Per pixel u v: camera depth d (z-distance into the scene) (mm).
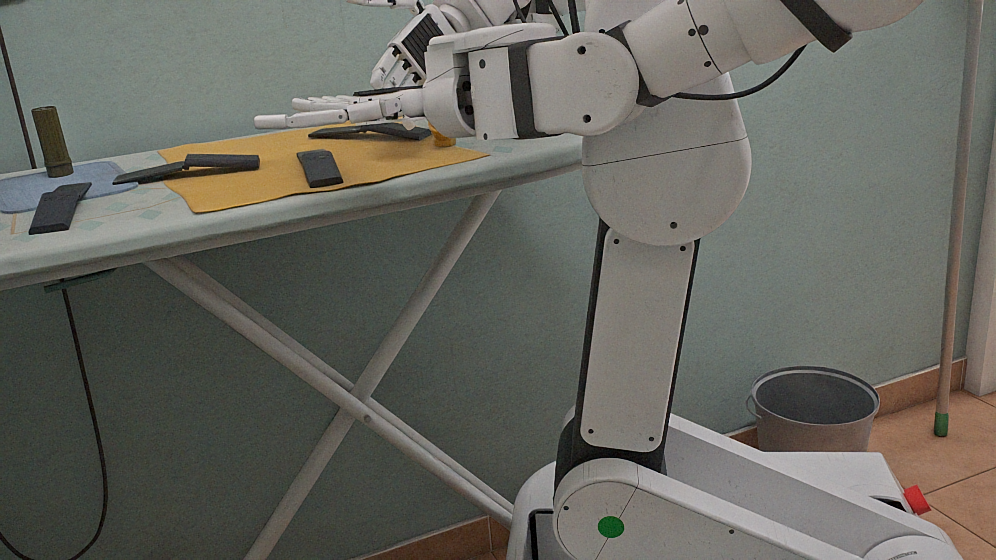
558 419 1771
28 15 1211
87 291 1347
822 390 1887
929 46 1852
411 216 1515
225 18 1307
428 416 1650
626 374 1018
